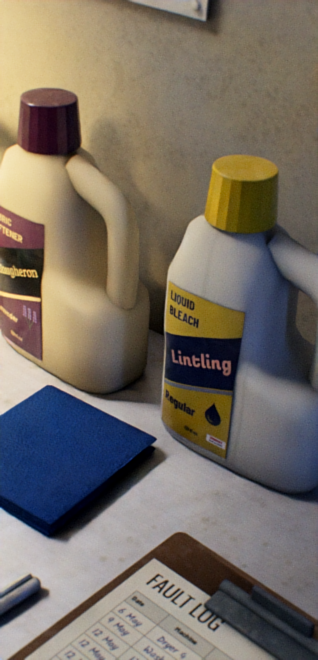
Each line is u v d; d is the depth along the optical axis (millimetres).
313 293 748
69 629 685
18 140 868
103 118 956
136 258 859
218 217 751
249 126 851
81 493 785
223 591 714
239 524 788
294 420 776
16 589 702
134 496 809
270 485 820
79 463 816
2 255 919
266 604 694
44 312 907
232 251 751
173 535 769
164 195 946
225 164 753
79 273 895
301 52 791
